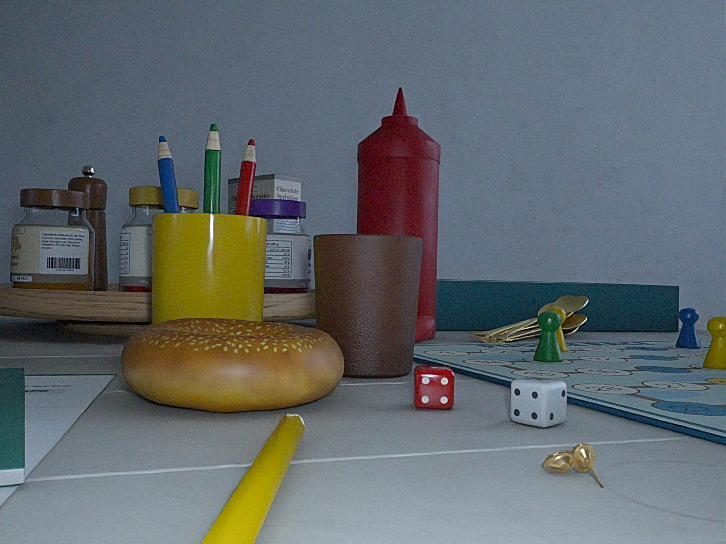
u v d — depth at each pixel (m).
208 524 0.173
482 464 0.235
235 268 0.460
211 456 0.236
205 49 1.354
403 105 0.692
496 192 1.556
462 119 1.529
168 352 0.301
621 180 1.662
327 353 0.325
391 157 0.658
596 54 1.640
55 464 0.223
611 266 1.653
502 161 1.561
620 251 1.662
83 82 1.284
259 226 0.476
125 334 0.637
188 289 0.453
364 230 0.672
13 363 0.447
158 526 0.171
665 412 0.317
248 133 1.380
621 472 0.230
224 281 0.456
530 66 1.584
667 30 1.705
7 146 1.245
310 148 1.420
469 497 0.199
